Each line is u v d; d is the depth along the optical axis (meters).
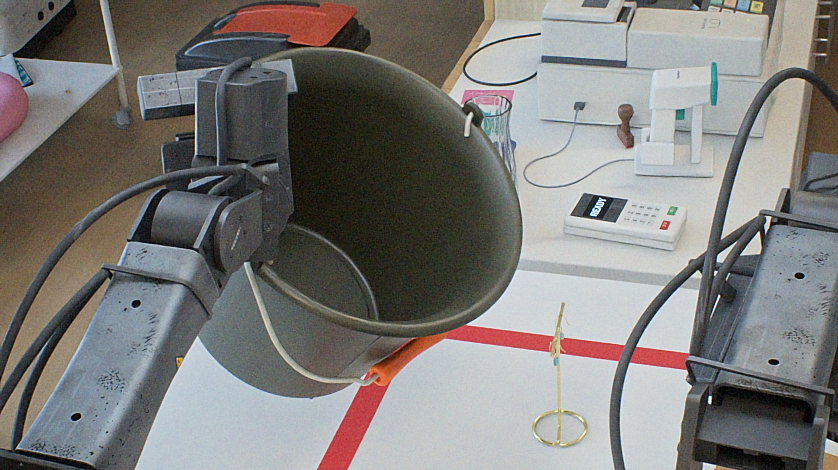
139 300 0.907
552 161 2.138
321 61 1.344
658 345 1.649
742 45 2.083
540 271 1.915
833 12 3.192
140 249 0.930
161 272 0.916
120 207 3.634
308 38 3.241
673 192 2.035
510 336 1.684
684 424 0.783
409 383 1.619
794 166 3.042
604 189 2.055
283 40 3.242
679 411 1.543
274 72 1.028
